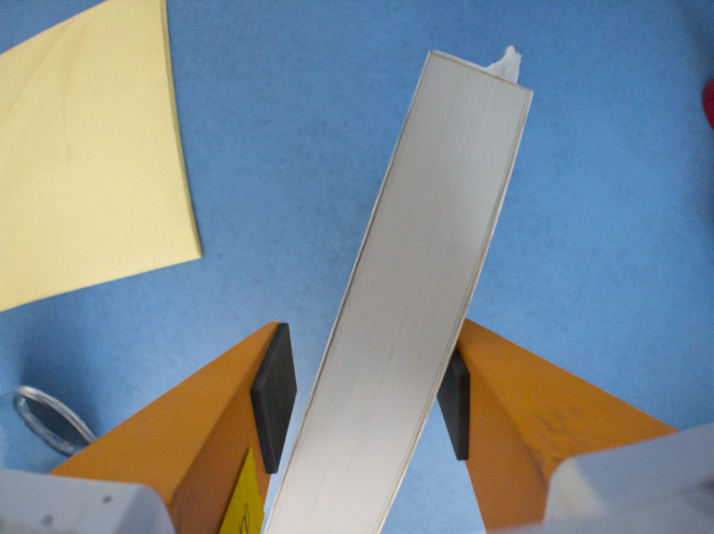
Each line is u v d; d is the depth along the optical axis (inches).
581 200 11.16
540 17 10.95
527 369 2.51
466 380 2.84
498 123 2.96
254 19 10.99
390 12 10.97
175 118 10.97
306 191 11.17
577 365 11.33
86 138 10.87
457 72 2.95
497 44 11.00
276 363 3.38
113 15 10.70
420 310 3.01
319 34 11.00
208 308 11.29
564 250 11.21
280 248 11.23
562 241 11.20
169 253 10.91
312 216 11.20
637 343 11.30
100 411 11.42
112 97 10.82
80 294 11.29
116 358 11.35
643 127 11.06
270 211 11.19
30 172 10.97
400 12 10.97
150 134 10.78
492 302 11.27
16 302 11.07
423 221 2.98
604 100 11.04
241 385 2.70
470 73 2.94
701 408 11.38
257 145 11.13
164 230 10.85
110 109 10.84
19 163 10.96
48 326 11.33
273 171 11.15
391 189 2.98
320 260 11.24
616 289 11.25
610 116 11.06
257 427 2.92
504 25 10.97
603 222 11.18
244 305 11.29
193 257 10.96
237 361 3.07
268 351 3.44
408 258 2.99
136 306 11.29
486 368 2.60
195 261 11.25
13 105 10.87
